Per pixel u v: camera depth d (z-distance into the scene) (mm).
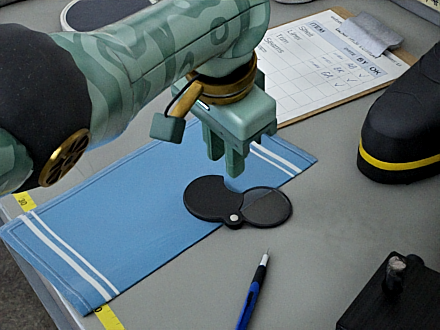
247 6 625
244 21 622
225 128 713
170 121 656
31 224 879
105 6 1255
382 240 843
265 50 1147
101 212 892
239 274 813
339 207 886
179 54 540
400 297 730
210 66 661
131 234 862
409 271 755
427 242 838
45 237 863
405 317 712
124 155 975
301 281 802
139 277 813
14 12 1279
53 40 407
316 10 1243
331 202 893
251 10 632
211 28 580
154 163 956
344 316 715
